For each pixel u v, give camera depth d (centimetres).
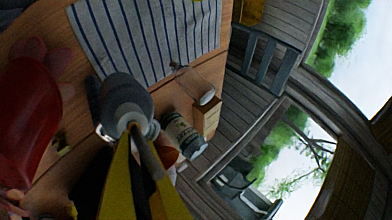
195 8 23.8
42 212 16.9
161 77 29.1
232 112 94.7
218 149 80.1
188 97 40.6
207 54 35.0
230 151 86.0
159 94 31.9
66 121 17.8
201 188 67.0
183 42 27.5
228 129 87.4
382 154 53.4
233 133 85.8
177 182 68.7
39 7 6.4
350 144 79.0
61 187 21.6
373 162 61.7
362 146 73.1
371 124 63.4
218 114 49.4
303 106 106.9
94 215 21.0
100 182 24.1
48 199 18.6
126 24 17.5
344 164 69.9
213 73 42.1
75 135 20.5
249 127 88.1
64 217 25.7
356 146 74.1
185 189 66.6
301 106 106.9
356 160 68.8
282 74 75.6
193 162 75.4
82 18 12.1
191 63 33.1
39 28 8.0
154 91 30.3
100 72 18.9
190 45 29.3
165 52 26.0
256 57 130.0
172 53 27.4
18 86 5.3
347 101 81.0
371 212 36.4
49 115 9.2
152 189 5.4
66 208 24.9
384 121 49.9
